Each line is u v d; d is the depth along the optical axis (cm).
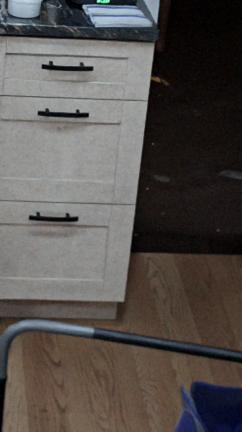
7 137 328.2
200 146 476.8
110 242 340.8
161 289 378.2
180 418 280.2
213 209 429.3
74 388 328.9
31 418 315.9
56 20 318.0
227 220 422.6
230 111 510.8
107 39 320.4
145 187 441.1
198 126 494.3
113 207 337.0
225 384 335.4
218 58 567.3
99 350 345.9
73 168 332.9
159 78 539.1
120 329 356.4
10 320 356.5
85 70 318.8
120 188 335.1
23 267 342.5
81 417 317.8
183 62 559.3
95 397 325.9
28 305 357.1
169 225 416.3
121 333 229.3
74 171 333.2
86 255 342.6
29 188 333.2
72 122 328.0
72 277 344.8
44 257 341.9
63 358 341.1
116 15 320.3
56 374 334.1
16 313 357.8
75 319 359.5
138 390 330.1
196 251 401.3
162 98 518.4
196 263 394.2
